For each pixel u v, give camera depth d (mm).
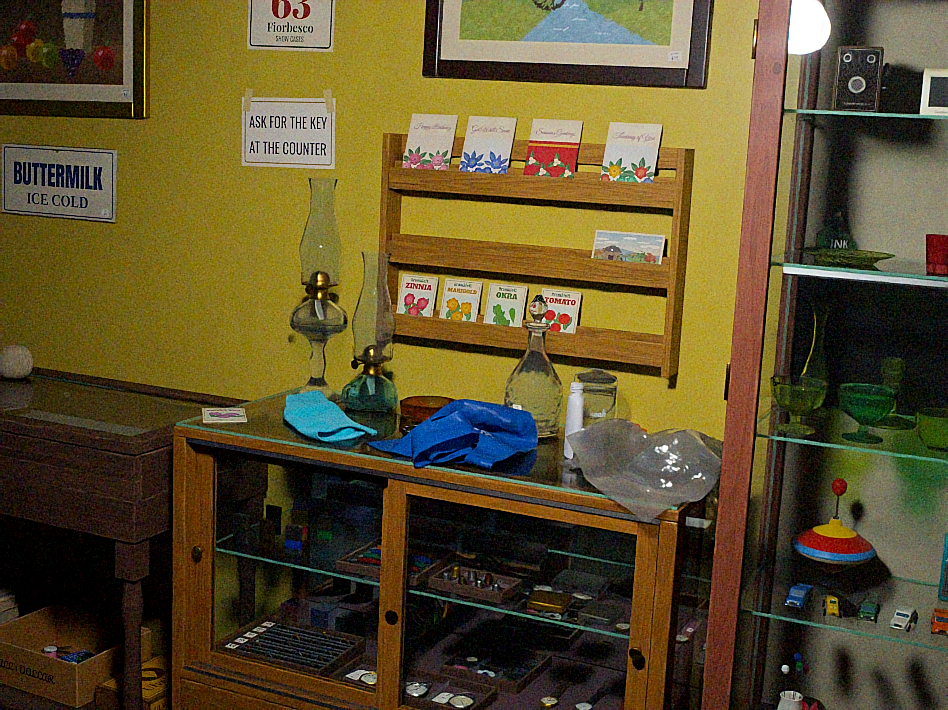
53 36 3009
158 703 2713
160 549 3089
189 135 2893
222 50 2826
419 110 2643
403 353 2735
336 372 2812
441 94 2617
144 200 2970
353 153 2721
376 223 2720
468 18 2561
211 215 2896
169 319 2985
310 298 2661
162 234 2961
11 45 3067
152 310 3003
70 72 3002
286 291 2838
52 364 3156
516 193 2510
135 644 2545
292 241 2815
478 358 2662
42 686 2783
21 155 3104
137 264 3003
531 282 2589
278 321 2858
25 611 3310
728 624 2078
